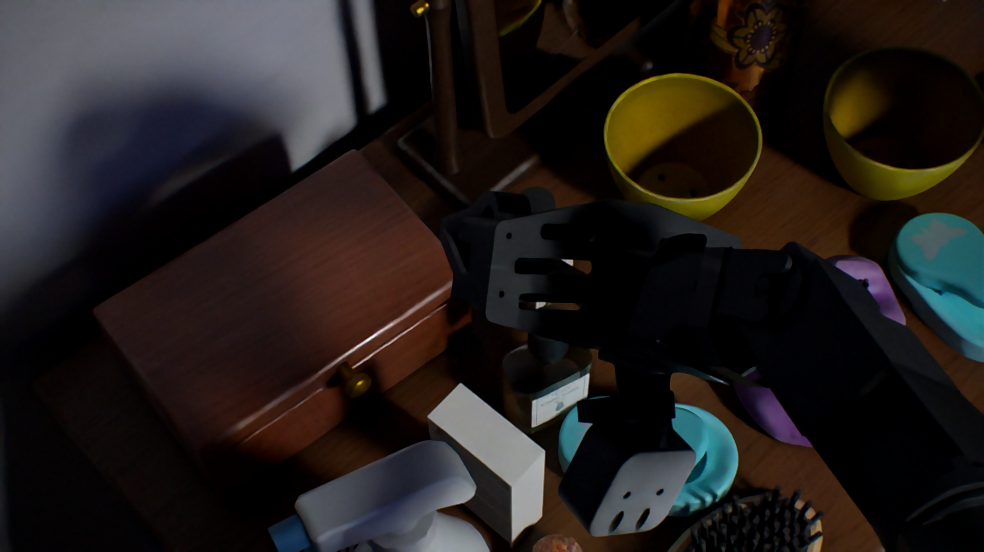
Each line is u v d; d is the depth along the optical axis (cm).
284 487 85.5
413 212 85.9
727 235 65.2
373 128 103.1
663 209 62.3
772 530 80.7
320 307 82.5
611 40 96.1
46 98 77.7
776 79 94.8
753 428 87.1
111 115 82.2
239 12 83.9
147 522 84.7
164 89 83.9
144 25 79.1
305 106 95.1
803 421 49.2
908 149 96.8
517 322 58.0
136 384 86.9
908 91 95.1
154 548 125.0
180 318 82.3
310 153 99.4
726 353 56.1
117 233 90.1
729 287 53.0
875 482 47.5
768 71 93.3
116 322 82.2
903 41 102.1
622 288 59.4
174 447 86.9
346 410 86.3
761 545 81.2
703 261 54.3
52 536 110.9
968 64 101.0
